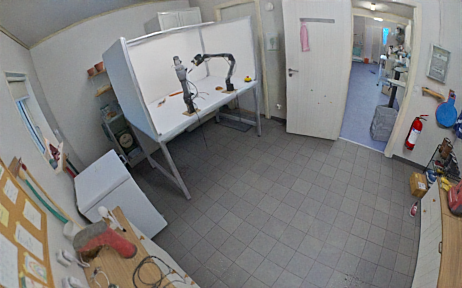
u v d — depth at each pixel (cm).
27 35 67.0
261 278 116.1
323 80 197.4
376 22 550.3
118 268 57.4
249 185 200.7
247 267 125.9
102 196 103.1
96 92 208.0
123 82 125.5
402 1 82.4
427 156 142.6
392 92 268.0
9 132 41.1
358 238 123.2
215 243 148.0
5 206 21.4
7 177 29.3
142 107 120.1
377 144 216.7
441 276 34.1
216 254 138.8
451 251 41.3
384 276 84.7
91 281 48.2
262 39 231.9
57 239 49.6
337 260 113.5
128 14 196.5
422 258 69.4
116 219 79.7
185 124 158.4
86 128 210.4
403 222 116.1
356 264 104.5
